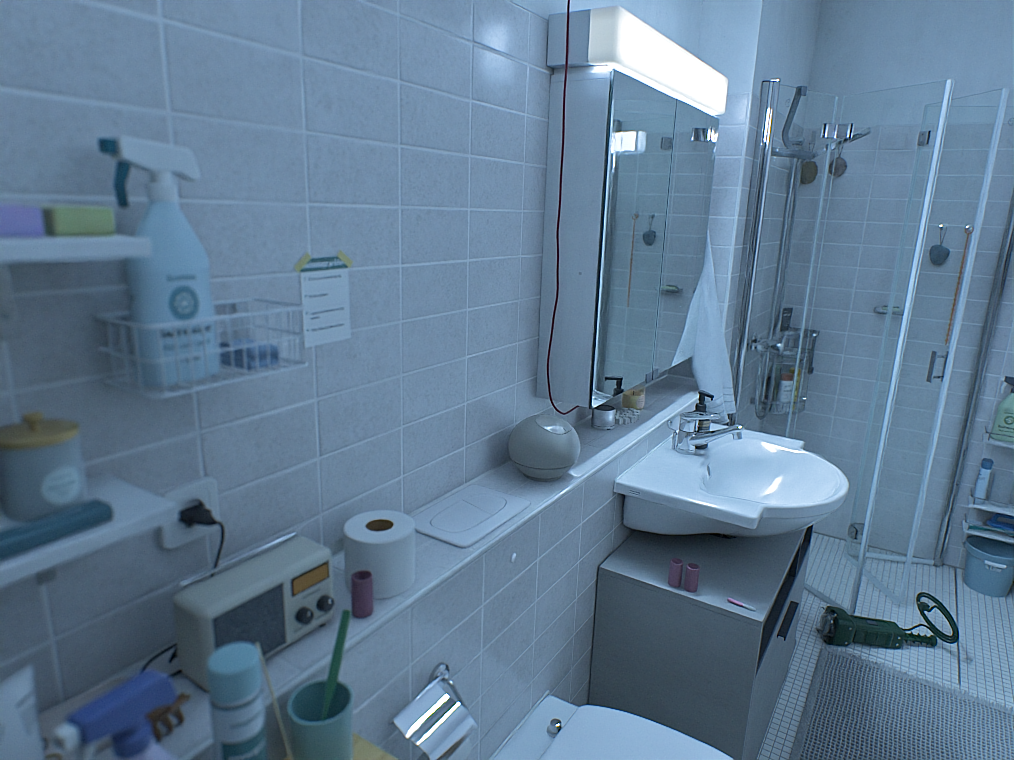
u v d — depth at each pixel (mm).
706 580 1629
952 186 2730
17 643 735
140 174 764
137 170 761
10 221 568
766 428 3329
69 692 793
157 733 725
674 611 1584
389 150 1093
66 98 690
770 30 2241
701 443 1857
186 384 856
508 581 1284
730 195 2267
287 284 964
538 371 1641
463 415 1403
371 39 1022
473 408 1431
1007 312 2713
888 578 2895
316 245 997
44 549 609
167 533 855
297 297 983
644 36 1468
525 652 1403
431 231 1217
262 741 712
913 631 2521
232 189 866
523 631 1377
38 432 659
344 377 1091
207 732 758
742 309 2441
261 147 892
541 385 1644
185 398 858
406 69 1096
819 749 1932
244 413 938
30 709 626
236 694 675
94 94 711
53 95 680
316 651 900
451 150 1227
